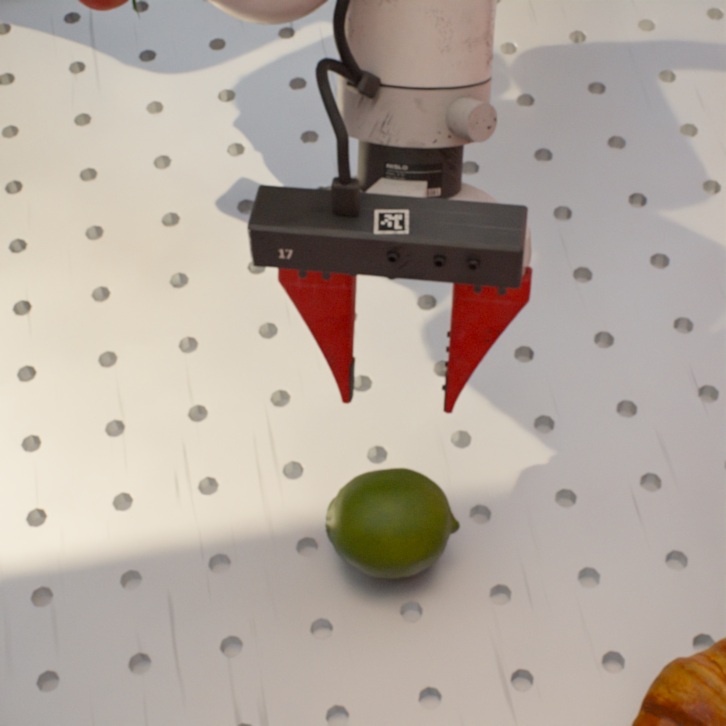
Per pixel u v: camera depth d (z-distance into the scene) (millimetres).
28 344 927
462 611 818
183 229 971
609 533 840
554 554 834
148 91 1039
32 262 962
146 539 850
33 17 1084
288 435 883
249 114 1024
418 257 653
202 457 877
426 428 882
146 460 878
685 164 984
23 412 900
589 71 1033
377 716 787
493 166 990
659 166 984
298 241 656
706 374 894
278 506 858
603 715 782
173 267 955
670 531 839
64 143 1016
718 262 939
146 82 1044
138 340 925
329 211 660
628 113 1010
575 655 801
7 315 939
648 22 1060
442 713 787
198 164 1001
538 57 1042
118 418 895
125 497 872
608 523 843
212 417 892
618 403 887
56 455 882
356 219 656
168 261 957
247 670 804
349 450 876
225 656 809
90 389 907
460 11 674
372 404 893
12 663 812
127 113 1029
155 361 916
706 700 740
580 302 927
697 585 820
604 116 1010
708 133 998
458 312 749
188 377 908
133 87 1042
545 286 935
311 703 793
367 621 817
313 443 880
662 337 910
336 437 881
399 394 896
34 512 866
